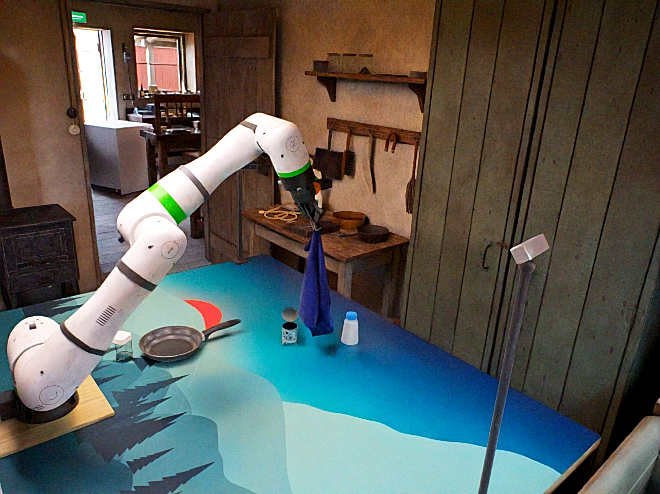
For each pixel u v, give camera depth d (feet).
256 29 10.646
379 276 9.976
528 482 3.992
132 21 24.137
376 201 9.654
